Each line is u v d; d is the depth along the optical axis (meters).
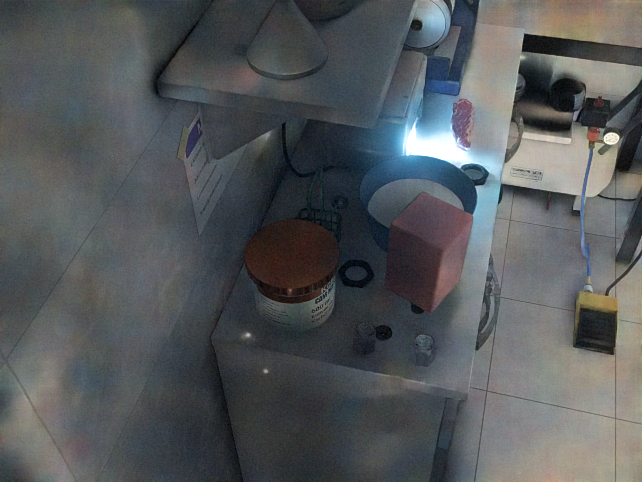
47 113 0.558
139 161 0.722
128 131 0.688
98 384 0.722
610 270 2.250
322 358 1.001
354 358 1.000
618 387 1.972
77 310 0.656
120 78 0.656
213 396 1.098
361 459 1.181
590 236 2.347
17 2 0.501
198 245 0.922
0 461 0.580
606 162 2.228
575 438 1.874
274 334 1.029
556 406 1.937
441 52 1.424
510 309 2.155
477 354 2.051
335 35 0.772
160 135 0.757
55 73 0.558
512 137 2.277
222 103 0.719
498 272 2.252
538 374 2.004
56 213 0.595
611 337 2.026
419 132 1.324
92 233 0.657
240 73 0.728
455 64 1.397
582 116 2.229
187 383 0.975
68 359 0.656
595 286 2.208
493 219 1.173
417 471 1.160
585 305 2.101
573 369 2.013
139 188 0.732
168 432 0.938
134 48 0.671
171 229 0.830
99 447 0.750
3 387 0.566
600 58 1.791
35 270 0.580
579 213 2.395
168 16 0.726
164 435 0.926
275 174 1.210
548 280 2.227
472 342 1.014
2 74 0.499
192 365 0.981
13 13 0.499
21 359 0.583
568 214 2.415
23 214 0.551
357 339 0.984
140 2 0.666
